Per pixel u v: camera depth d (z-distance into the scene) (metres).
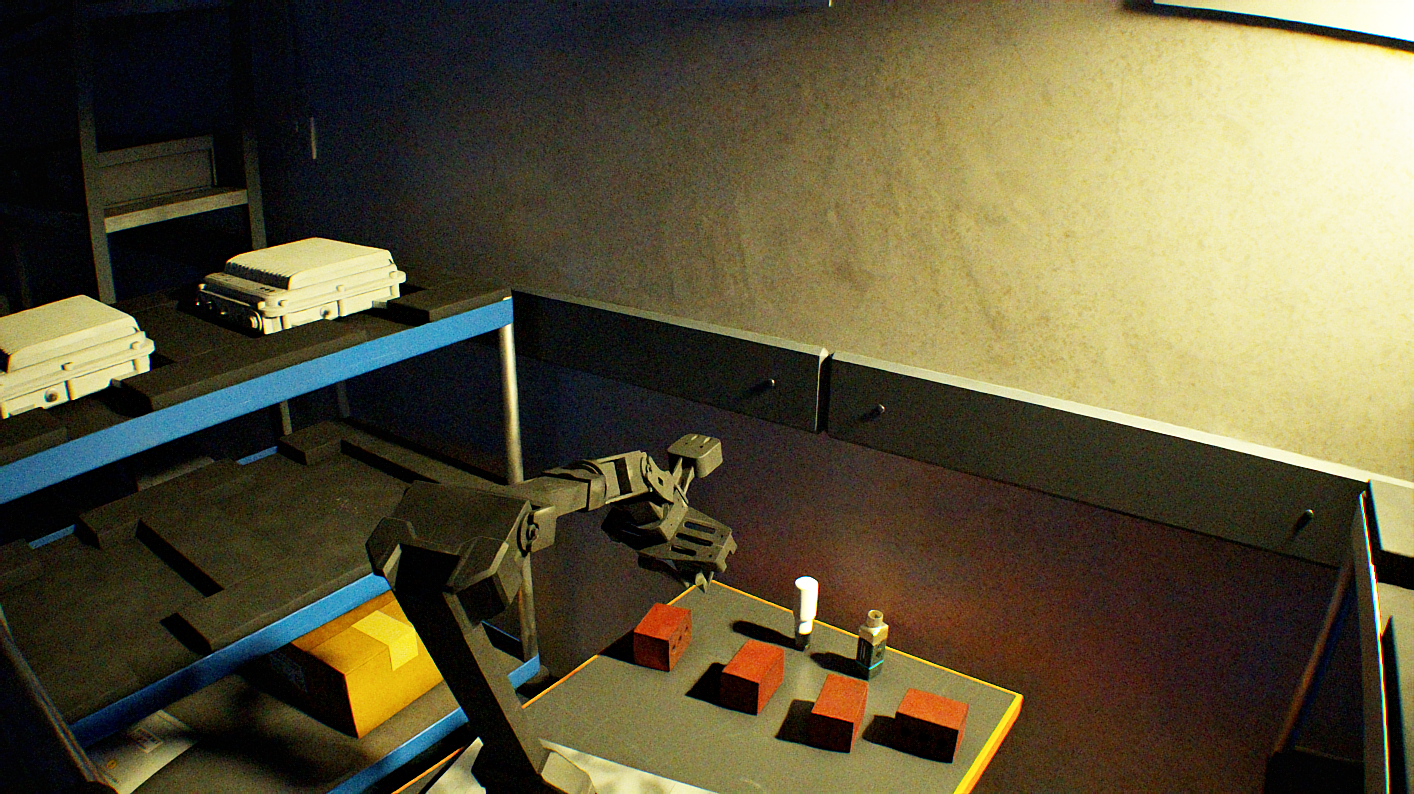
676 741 1.028
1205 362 0.910
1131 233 0.923
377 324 1.325
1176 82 0.847
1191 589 0.981
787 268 1.193
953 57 0.983
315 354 1.146
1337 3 0.715
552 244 1.430
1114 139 0.905
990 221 1.015
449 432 1.730
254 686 1.531
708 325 1.276
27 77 2.889
